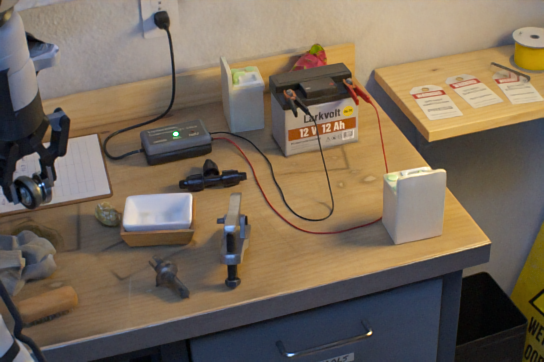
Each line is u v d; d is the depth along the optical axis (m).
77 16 1.922
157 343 1.565
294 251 1.687
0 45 1.074
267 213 1.777
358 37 2.160
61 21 1.916
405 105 2.079
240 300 1.587
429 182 1.643
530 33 2.202
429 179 1.640
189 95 2.071
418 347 1.791
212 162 1.865
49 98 1.990
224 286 1.616
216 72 2.065
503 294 2.503
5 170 1.217
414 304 1.731
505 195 2.541
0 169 1.238
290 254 1.681
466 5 2.210
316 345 1.702
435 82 2.152
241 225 1.656
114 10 1.943
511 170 2.504
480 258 1.707
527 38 2.182
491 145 2.440
